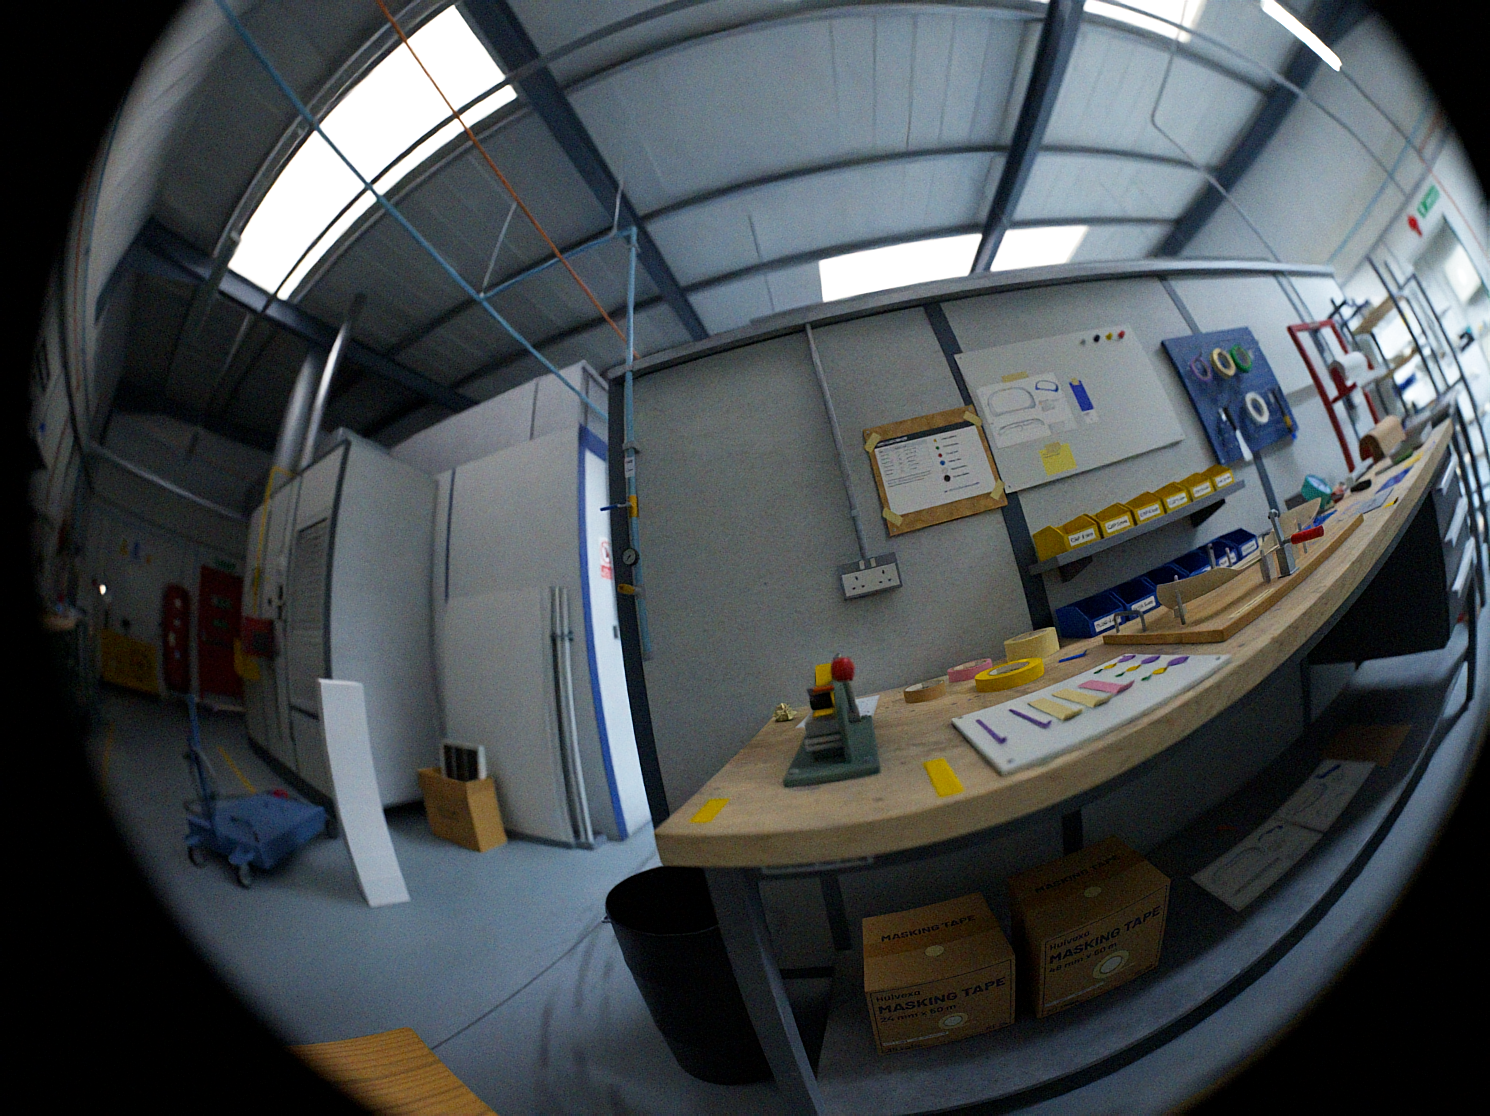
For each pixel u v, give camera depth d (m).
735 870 0.309
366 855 0.686
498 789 1.776
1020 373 1.151
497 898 0.962
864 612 1.028
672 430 1.299
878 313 1.313
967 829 0.269
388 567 2.126
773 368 1.310
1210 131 2.324
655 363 1.354
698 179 3.321
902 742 0.494
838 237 4.471
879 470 1.135
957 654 0.950
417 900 0.735
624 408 1.362
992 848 0.745
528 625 2.194
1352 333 0.808
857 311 1.293
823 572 1.080
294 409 2.653
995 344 1.209
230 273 1.480
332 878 0.564
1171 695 0.275
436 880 0.942
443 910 0.744
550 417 2.745
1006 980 0.303
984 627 0.959
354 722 0.962
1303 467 0.819
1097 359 1.121
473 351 4.708
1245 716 0.651
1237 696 0.236
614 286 4.476
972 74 2.425
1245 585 0.427
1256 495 0.860
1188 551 0.883
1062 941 0.308
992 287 1.247
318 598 1.594
